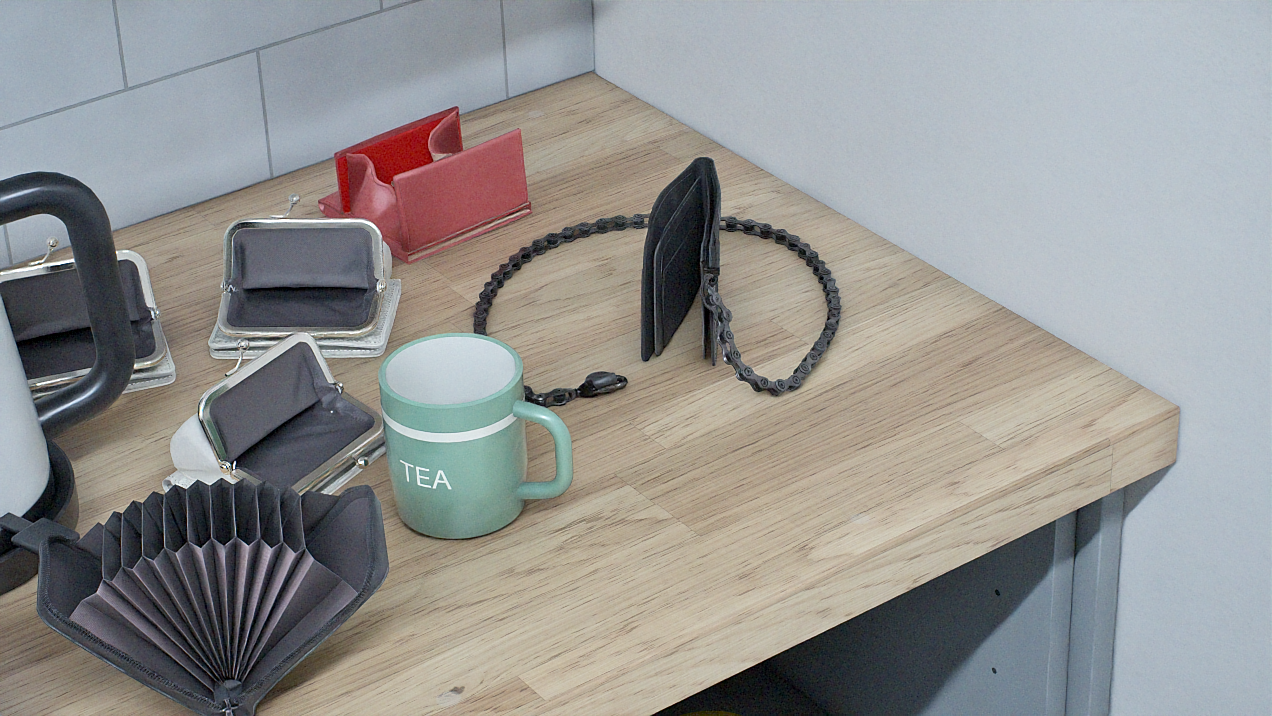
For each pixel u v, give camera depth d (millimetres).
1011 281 1755
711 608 1494
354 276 1756
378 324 1750
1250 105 1527
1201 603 1705
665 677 1474
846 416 1657
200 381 1715
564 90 2058
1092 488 1635
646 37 2014
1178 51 1559
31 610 1512
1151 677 1772
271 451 1610
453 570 1532
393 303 1773
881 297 1778
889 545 1542
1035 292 1738
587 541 1553
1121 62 1602
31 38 1789
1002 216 1740
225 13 1869
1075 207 1679
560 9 2042
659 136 1988
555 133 1997
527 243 1855
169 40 1852
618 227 1865
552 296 1793
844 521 1562
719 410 1667
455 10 1984
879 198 1843
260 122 1923
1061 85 1652
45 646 1484
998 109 1708
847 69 1824
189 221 1898
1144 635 1763
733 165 1945
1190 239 1603
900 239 1838
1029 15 1655
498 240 1860
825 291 1782
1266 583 1649
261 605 1403
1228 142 1551
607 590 1512
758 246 1842
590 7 2058
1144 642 1766
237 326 1728
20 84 1798
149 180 1887
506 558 1541
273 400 1613
